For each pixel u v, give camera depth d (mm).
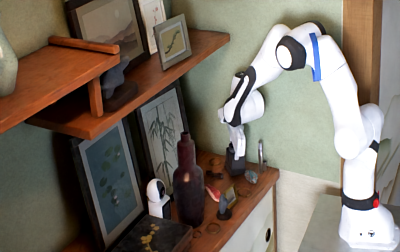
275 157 2745
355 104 2096
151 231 2291
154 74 2333
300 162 2682
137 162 2471
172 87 2586
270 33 2277
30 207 2202
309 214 2740
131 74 2353
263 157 2781
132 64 2385
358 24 2350
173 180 2376
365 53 2370
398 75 2915
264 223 2741
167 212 2436
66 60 2019
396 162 3097
